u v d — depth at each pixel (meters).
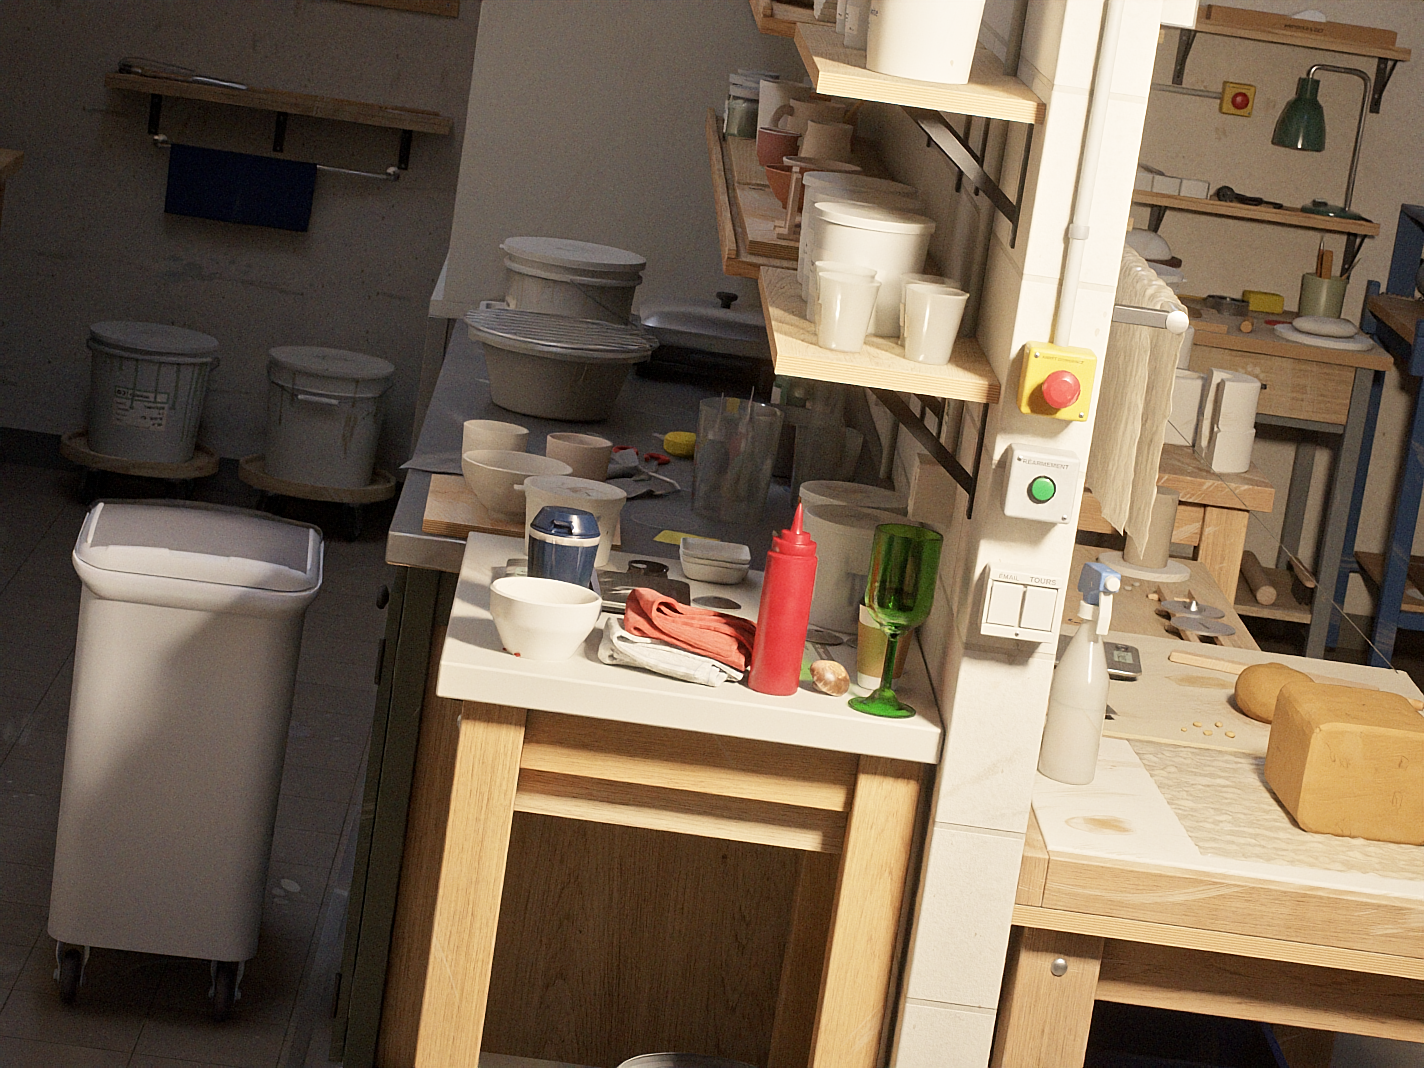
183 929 5.629
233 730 5.569
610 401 5.934
